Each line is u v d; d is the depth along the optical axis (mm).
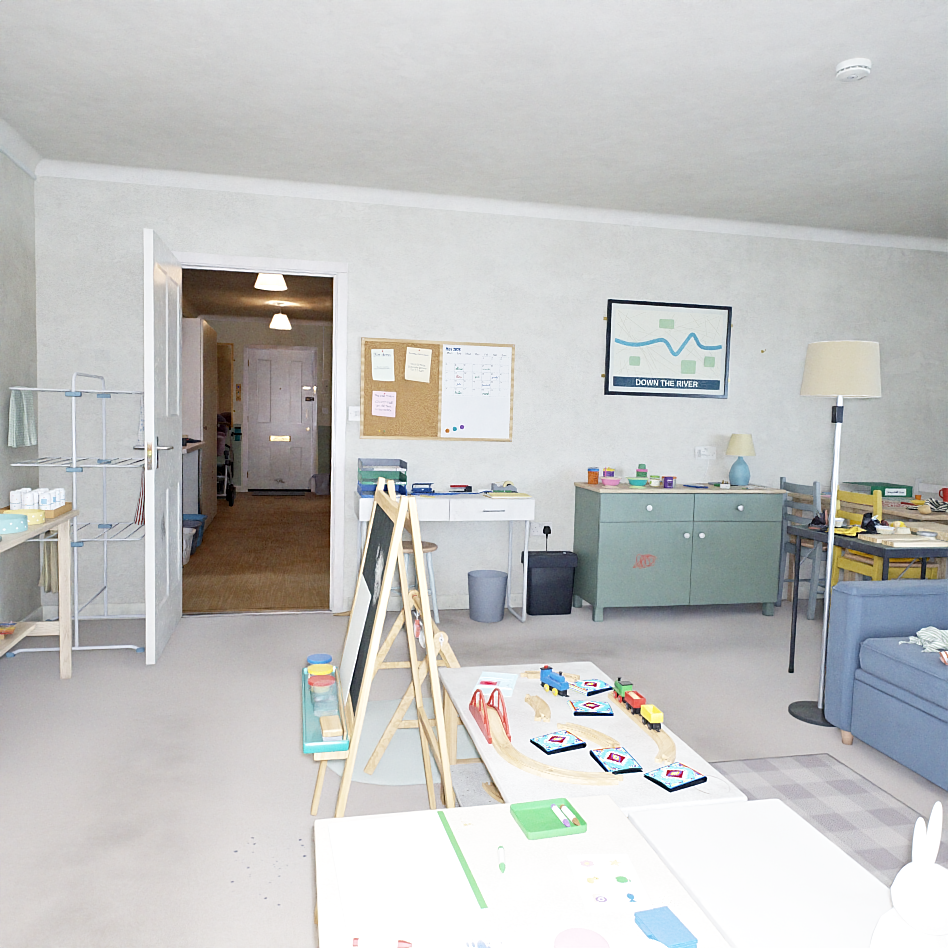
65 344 4319
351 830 1382
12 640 3172
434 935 1120
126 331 4381
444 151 3877
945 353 5559
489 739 1915
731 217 4994
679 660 3993
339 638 4219
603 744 1909
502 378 4858
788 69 2873
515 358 4880
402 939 1110
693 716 3246
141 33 2727
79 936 1809
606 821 1448
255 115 3465
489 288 4809
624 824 1439
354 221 4602
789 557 5417
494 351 4833
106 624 4368
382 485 2336
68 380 4337
